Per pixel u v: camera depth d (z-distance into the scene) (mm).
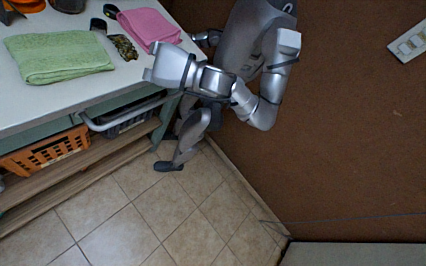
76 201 1026
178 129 1307
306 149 991
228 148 1424
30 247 879
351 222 1014
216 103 791
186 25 1144
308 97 862
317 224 1182
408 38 576
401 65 618
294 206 1243
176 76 373
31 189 657
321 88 809
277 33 437
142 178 1217
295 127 975
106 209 1064
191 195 1296
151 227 1114
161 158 1329
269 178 1278
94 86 439
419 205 767
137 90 581
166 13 677
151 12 598
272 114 485
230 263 1200
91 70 435
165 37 585
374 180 838
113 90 455
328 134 879
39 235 909
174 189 1268
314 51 763
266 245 1352
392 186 801
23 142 427
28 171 653
